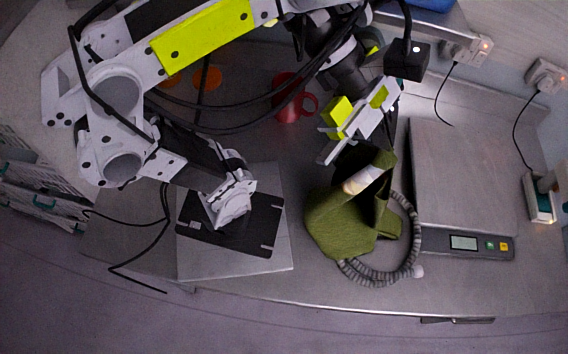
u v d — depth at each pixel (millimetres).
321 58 289
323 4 245
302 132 731
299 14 260
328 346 1292
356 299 558
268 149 705
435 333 1313
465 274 580
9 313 1214
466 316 539
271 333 1314
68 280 1352
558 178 553
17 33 388
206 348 1267
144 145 270
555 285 558
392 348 1286
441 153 666
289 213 636
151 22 201
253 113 752
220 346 1275
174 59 211
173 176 336
